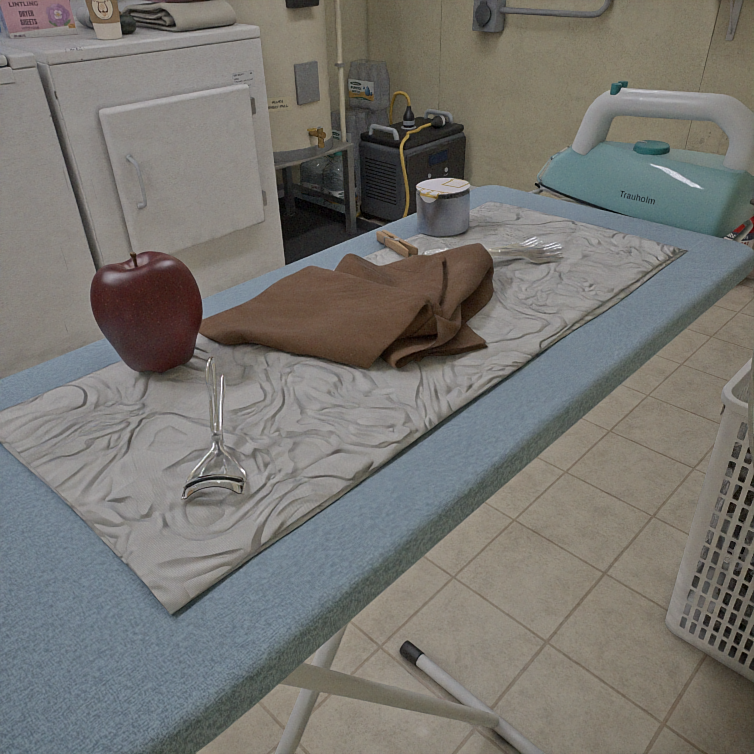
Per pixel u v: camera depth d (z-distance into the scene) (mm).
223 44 2087
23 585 368
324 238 3080
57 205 1905
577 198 892
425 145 3016
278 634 339
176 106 2007
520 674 1273
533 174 3123
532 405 495
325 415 484
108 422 482
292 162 2700
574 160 888
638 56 2606
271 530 392
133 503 413
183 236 2183
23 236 1871
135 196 2017
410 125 3105
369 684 755
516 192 889
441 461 445
